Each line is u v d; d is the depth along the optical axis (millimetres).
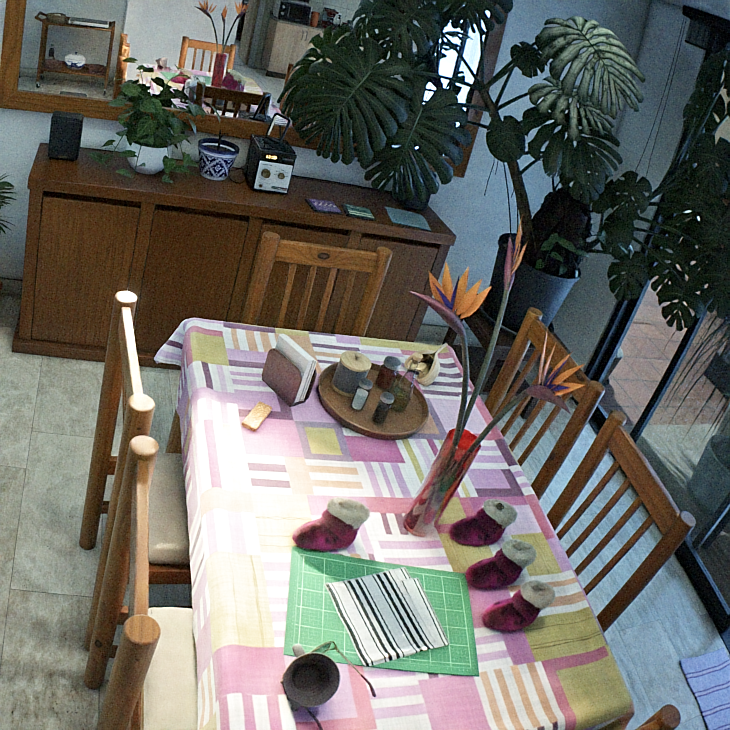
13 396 2968
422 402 1974
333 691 1055
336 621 1277
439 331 3842
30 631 1959
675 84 2699
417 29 2738
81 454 2715
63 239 2996
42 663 1861
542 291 2898
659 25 2785
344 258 2333
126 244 3012
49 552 2257
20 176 3364
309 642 1227
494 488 1682
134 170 2929
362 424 1864
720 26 2252
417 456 1781
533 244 2963
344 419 1852
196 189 2979
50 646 1921
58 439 2773
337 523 1426
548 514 1802
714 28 2298
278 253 2320
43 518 2391
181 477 1984
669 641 1921
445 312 1244
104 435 2016
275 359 1950
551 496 2735
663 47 2771
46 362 3217
